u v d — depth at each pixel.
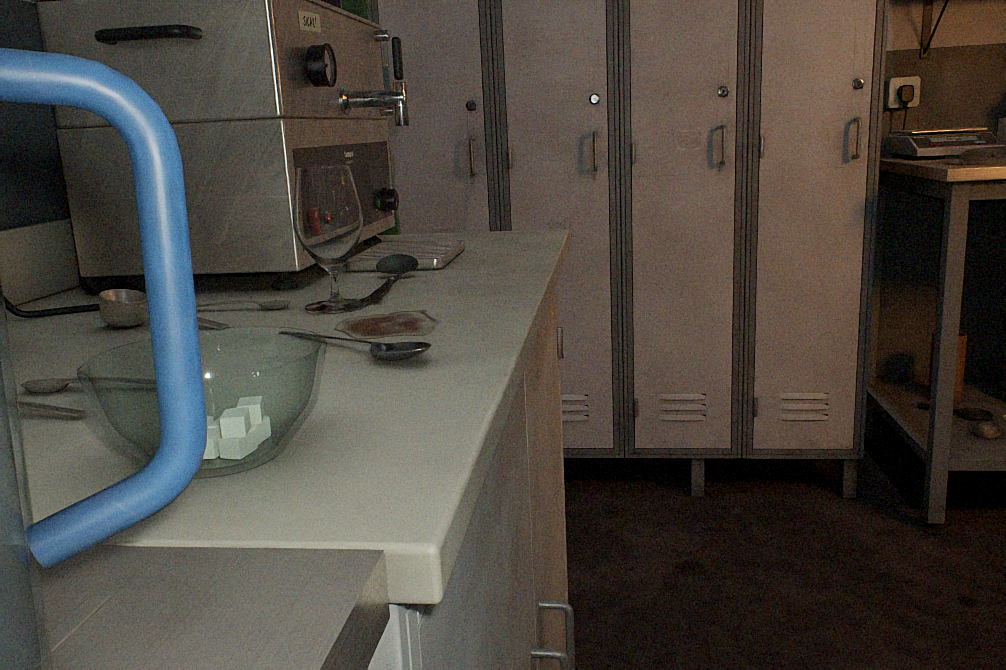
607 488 2.546
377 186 1.224
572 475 2.653
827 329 2.290
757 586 1.979
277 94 0.879
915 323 2.728
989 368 2.732
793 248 2.252
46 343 0.741
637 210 2.280
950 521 2.246
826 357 2.308
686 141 2.223
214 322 0.768
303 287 0.955
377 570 0.333
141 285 1.023
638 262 2.312
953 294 2.035
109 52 0.890
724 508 2.379
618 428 2.429
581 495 2.507
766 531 2.237
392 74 2.278
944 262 2.030
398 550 0.347
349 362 0.630
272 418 0.512
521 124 2.266
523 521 0.846
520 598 0.810
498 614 0.664
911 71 2.558
